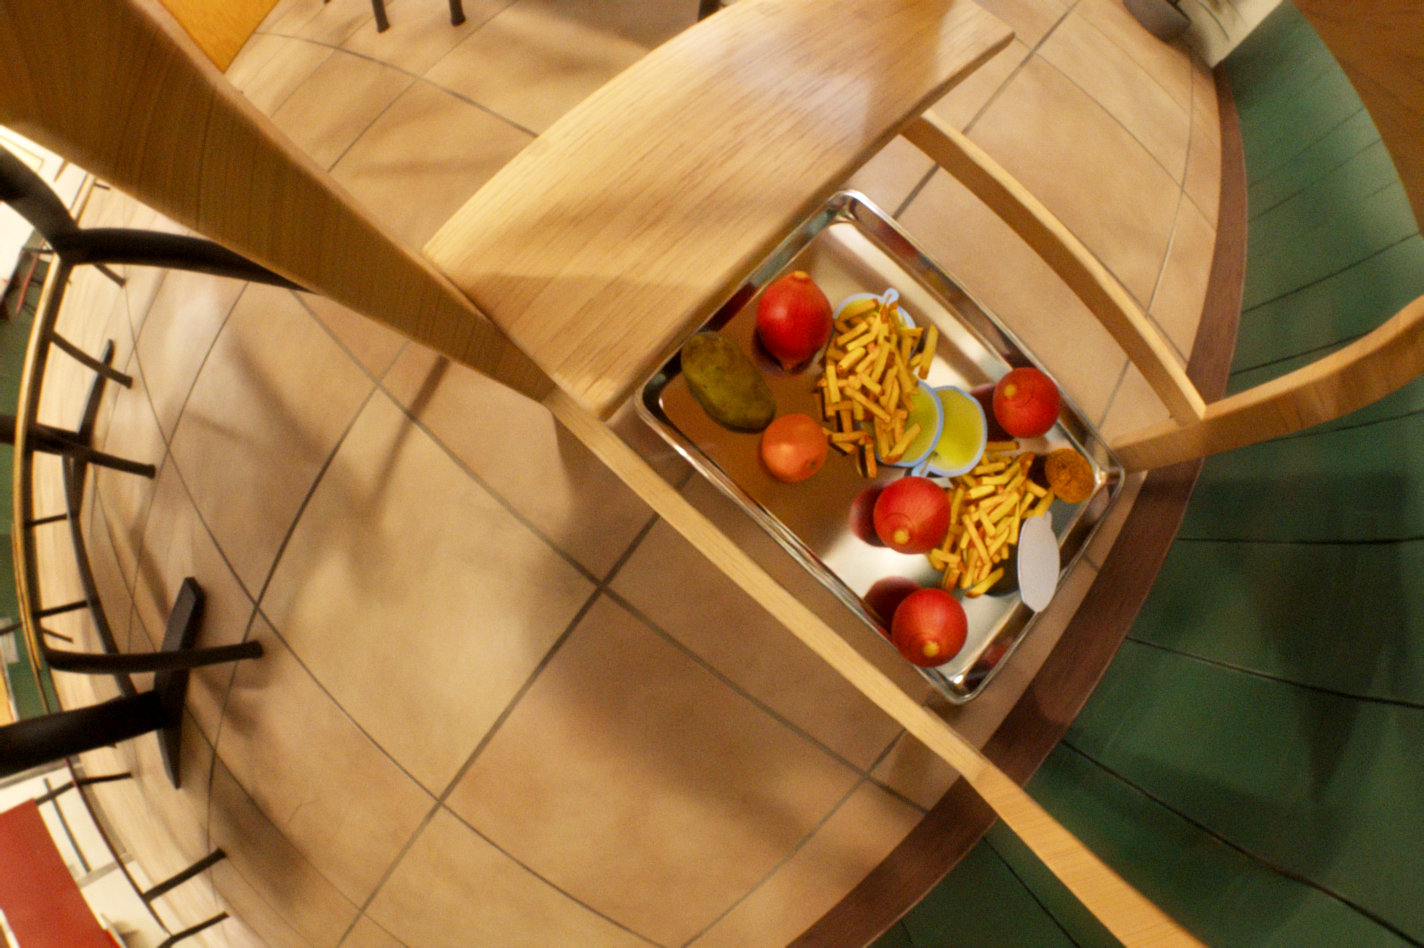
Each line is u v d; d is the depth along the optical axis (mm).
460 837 444
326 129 489
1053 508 477
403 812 443
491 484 468
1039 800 344
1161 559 390
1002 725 458
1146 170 513
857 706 463
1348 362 130
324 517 461
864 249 488
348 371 470
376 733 449
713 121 193
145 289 469
